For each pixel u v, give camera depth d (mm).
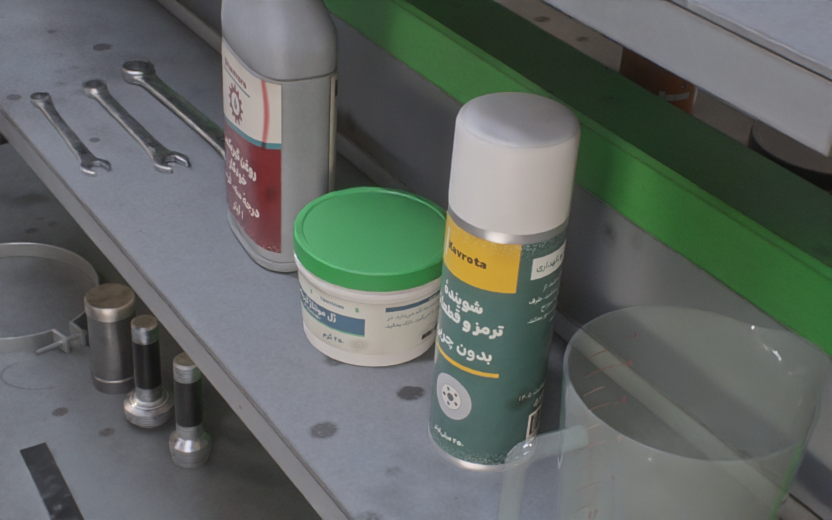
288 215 876
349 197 848
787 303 735
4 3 1254
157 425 1425
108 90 1120
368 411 786
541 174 642
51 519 1295
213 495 1344
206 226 949
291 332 848
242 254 921
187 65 1170
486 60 914
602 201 852
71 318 1582
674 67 466
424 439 768
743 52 437
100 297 1425
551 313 706
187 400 1330
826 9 449
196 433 1359
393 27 1003
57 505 1311
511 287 677
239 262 913
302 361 823
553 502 730
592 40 1268
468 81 938
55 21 1229
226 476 1368
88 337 1553
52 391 1468
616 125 834
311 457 750
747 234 746
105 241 949
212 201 979
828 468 750
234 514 1323
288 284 894
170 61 1175
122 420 1433
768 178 786
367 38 1048
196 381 1322
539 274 678
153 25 1237
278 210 872
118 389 1466
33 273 1656
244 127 863
